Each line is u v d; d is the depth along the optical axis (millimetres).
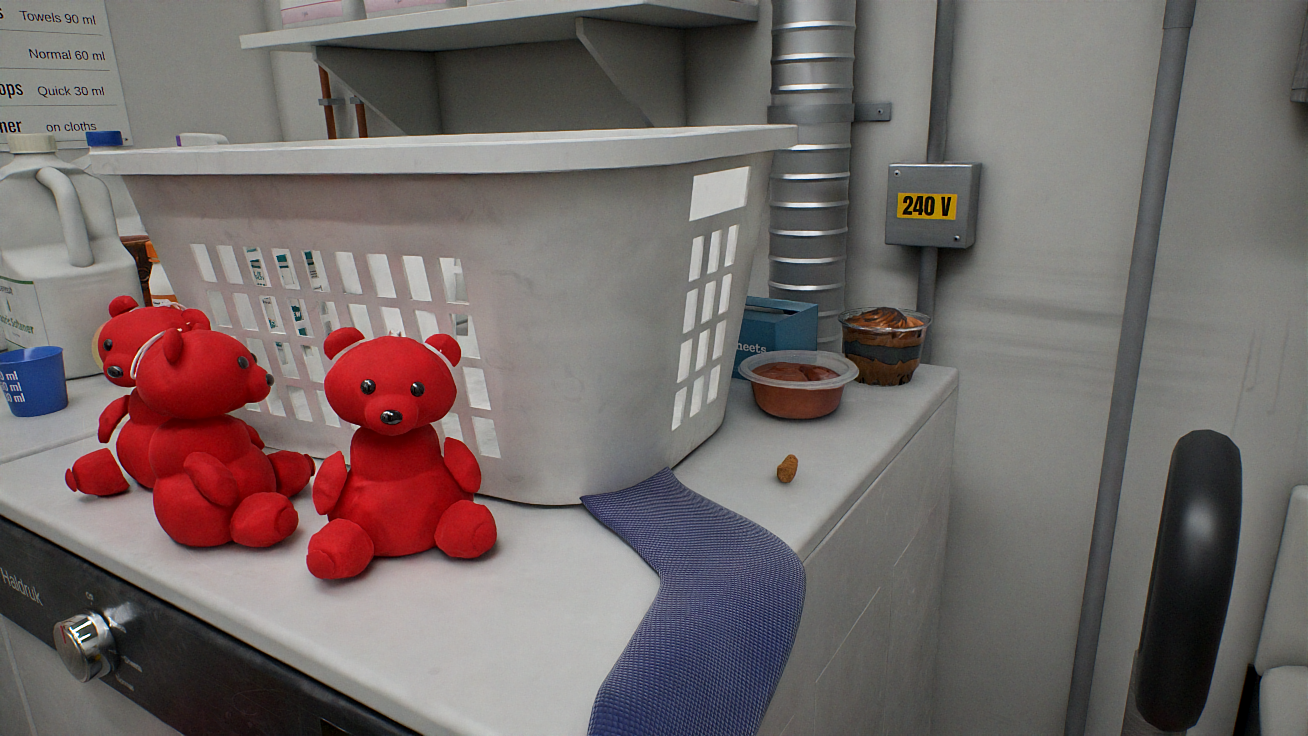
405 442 562
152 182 689
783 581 519
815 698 656
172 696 597
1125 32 902
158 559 583
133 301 677
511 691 438
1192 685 369
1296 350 895
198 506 573
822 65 991
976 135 1010
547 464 616
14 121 1330
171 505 573
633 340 586
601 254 544
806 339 959
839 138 1025
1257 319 906
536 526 614
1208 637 357
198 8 1548
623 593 524
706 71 1177
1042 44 947
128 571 588
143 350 592
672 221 576
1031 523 1097
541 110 1350
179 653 570
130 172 667
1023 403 1063
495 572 553
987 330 1063
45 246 1014
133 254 1195
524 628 492
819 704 667
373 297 621
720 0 1025
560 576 546
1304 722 845
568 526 612
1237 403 937
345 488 565
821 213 1043
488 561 567
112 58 1436
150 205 703
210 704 565
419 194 558
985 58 982
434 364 550
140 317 656
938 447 909
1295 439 916
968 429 1110
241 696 535
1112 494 976
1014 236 1016
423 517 560
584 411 596
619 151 499
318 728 490
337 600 527
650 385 617
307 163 570
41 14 1341
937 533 966
